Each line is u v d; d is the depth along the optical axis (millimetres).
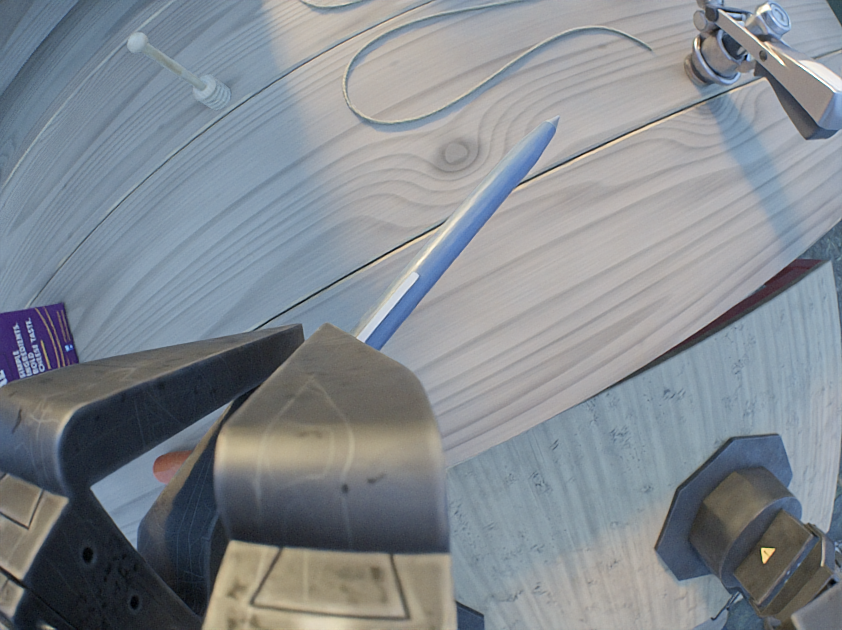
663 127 243
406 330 269
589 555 373
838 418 342
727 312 370
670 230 253
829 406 340
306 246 265
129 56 250
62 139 261
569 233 257
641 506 363
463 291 264
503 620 389
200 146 259
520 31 240
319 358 60
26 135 262
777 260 249
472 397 273
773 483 302
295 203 262
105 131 259
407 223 260
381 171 257
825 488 355
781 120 233
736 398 345
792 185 240
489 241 260
